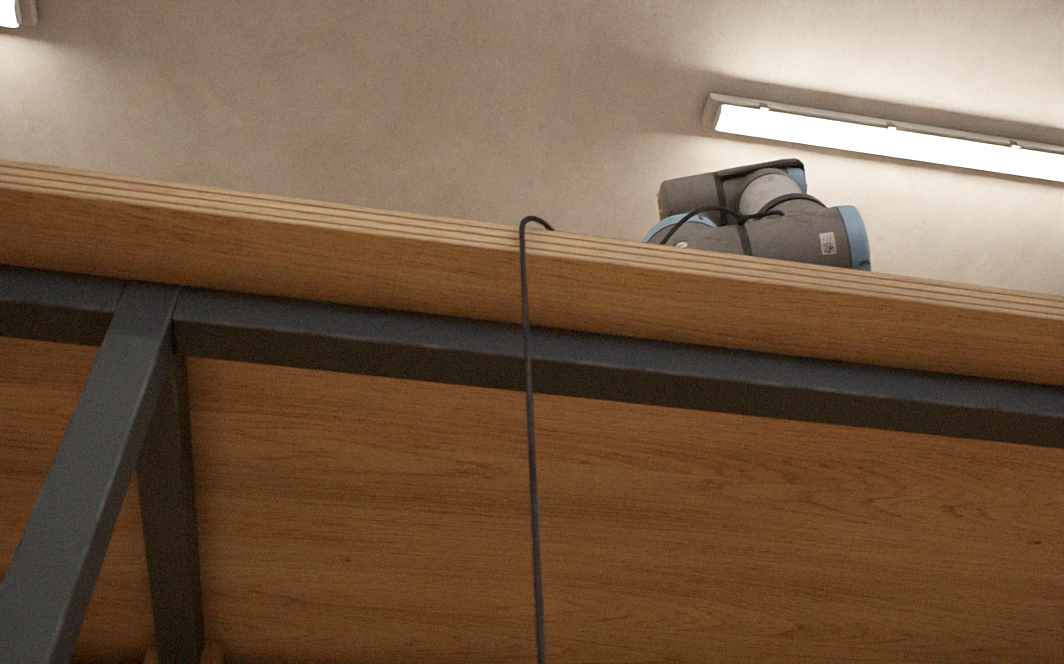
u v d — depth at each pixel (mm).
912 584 1072
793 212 1014
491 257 759
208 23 2746
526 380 635
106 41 2772
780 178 1171
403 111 2944
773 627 1122
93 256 748
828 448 919
